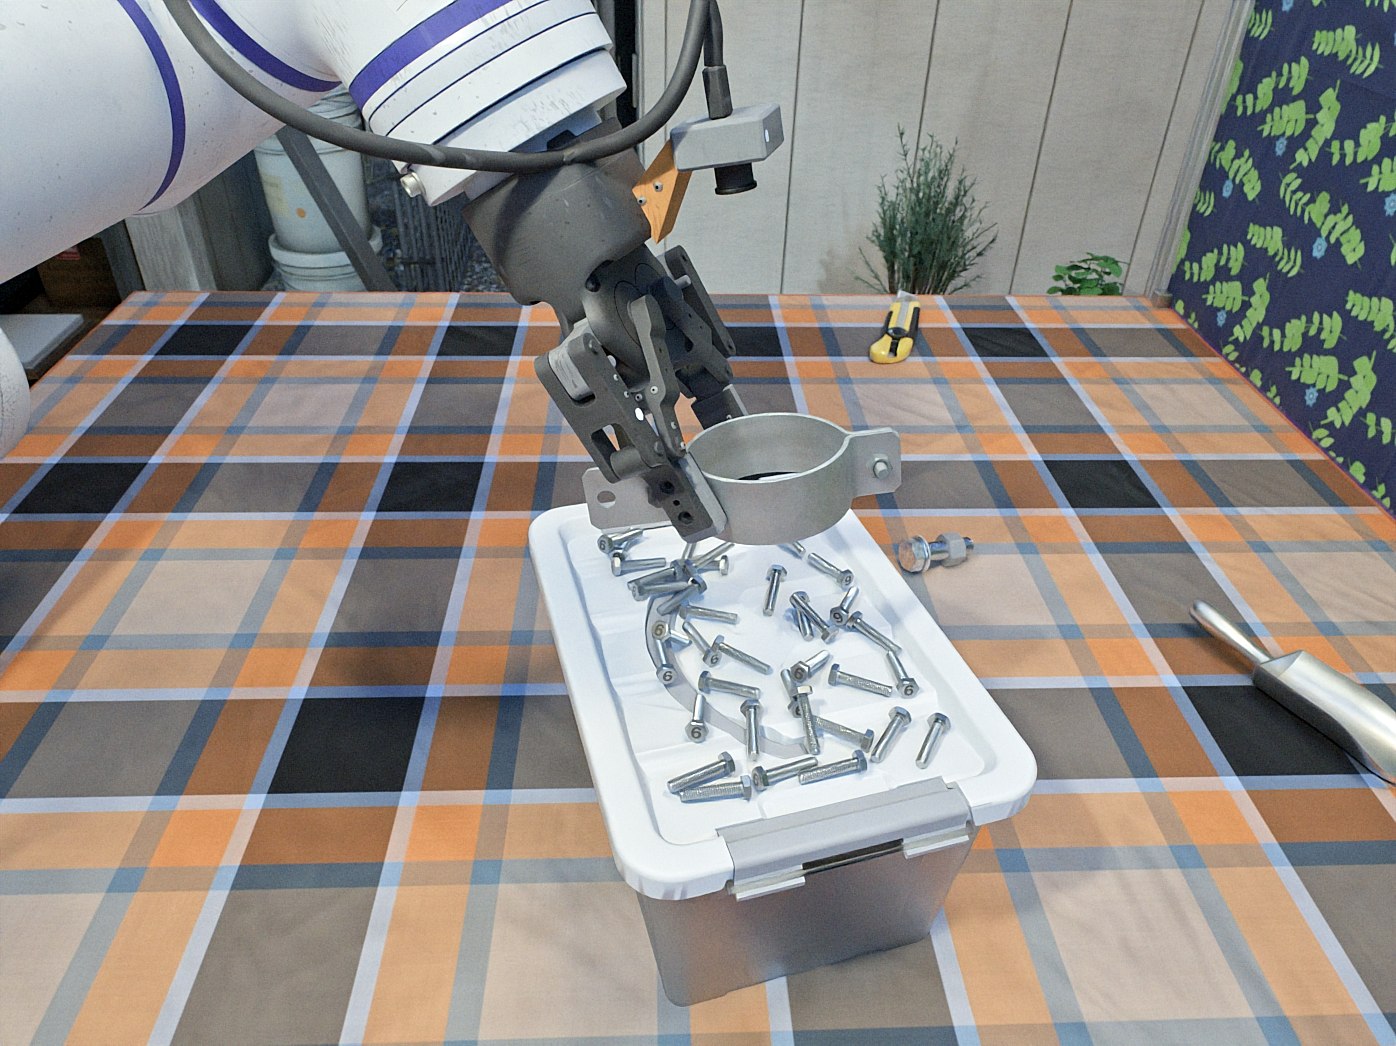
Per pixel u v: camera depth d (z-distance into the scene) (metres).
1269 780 0.645
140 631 0.737
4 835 0.589
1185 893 0.575
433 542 0.834
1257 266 1.093
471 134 0.366
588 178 0.385
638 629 0.551
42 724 0.661
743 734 0.490
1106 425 1.023
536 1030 0.502
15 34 0.296
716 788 0.449
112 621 0.745
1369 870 0.591
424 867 0.578
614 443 0.972
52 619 0.745
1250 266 1.105
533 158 0.371
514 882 0.571
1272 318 1.067
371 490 0.895
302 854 0.583
